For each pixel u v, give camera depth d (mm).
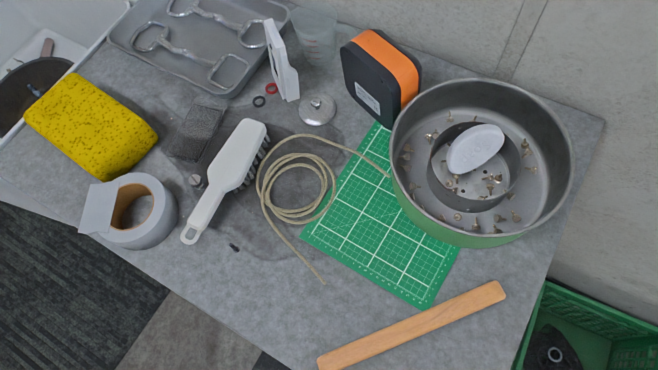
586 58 616
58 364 1452
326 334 592
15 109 1175
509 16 624
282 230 661
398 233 640
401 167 684
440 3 670
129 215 694
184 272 646
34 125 704
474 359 563
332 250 638
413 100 632
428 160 651
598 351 1326
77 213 704
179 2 888
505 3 609
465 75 752
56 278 1578
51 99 720
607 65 608
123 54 843
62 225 1667
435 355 569
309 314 605
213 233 669
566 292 1150
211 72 782
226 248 656
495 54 699
